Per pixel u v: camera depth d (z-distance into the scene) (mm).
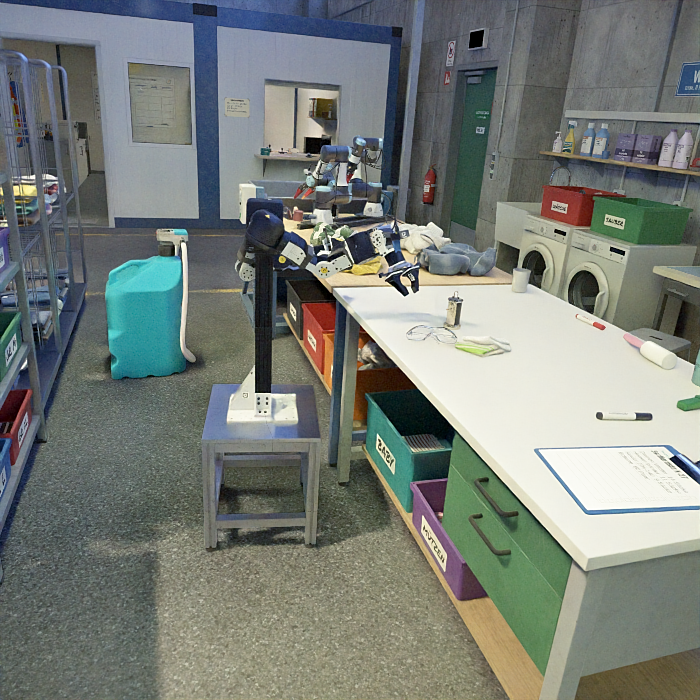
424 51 8289
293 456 2608
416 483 2100
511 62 5492
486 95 7074
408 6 8729
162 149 7438
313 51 7536
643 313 4133
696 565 1230
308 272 4716
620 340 2027
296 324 3854
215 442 2055
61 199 3790
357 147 3664
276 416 2209
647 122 4588
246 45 7293
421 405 2615
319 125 11596
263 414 2200
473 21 6990
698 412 1537
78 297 4365
